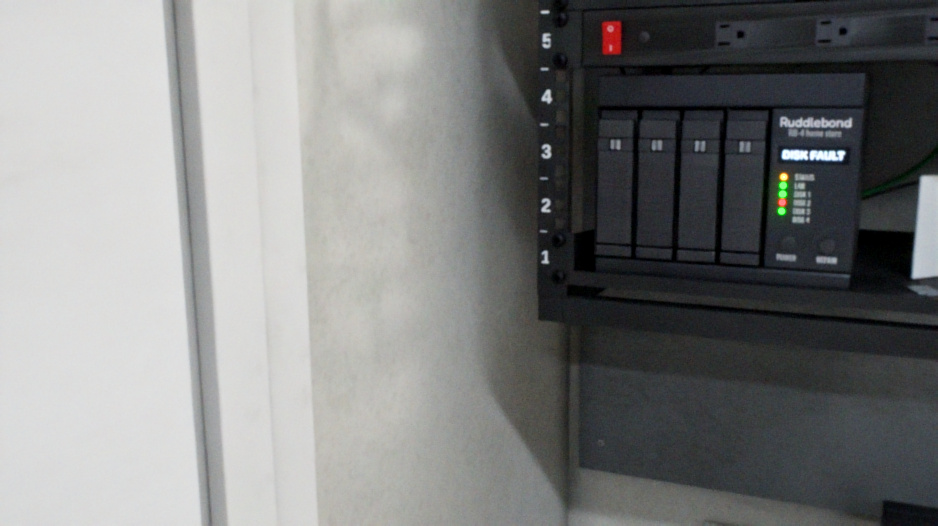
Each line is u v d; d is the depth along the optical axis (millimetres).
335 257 665
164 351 307
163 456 310
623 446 1193
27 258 259
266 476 417
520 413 1056
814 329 695
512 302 1006
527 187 1023
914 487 1057
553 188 758
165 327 306
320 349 655
